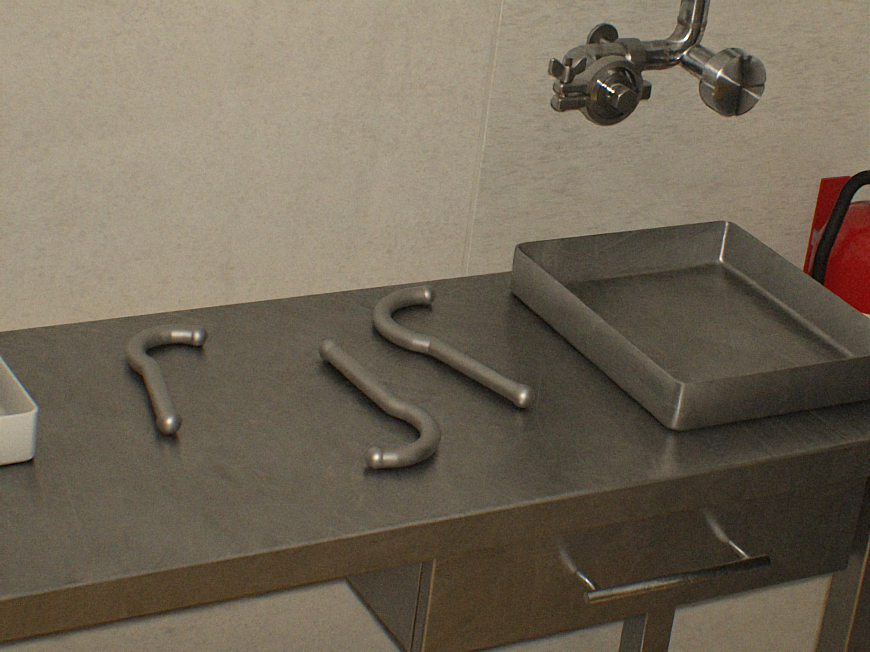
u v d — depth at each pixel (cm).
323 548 169.6
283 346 197.9
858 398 202.6
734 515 196.3
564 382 198.8
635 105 204.9
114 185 199.6
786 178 241.3
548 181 224.7
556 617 190.1
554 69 202.0
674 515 192.4
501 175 221.4
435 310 208.9
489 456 184.6
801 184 242.9
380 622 237.9
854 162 245.6
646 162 230.3
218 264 208.7
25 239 197.2
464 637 185.5
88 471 173.7
